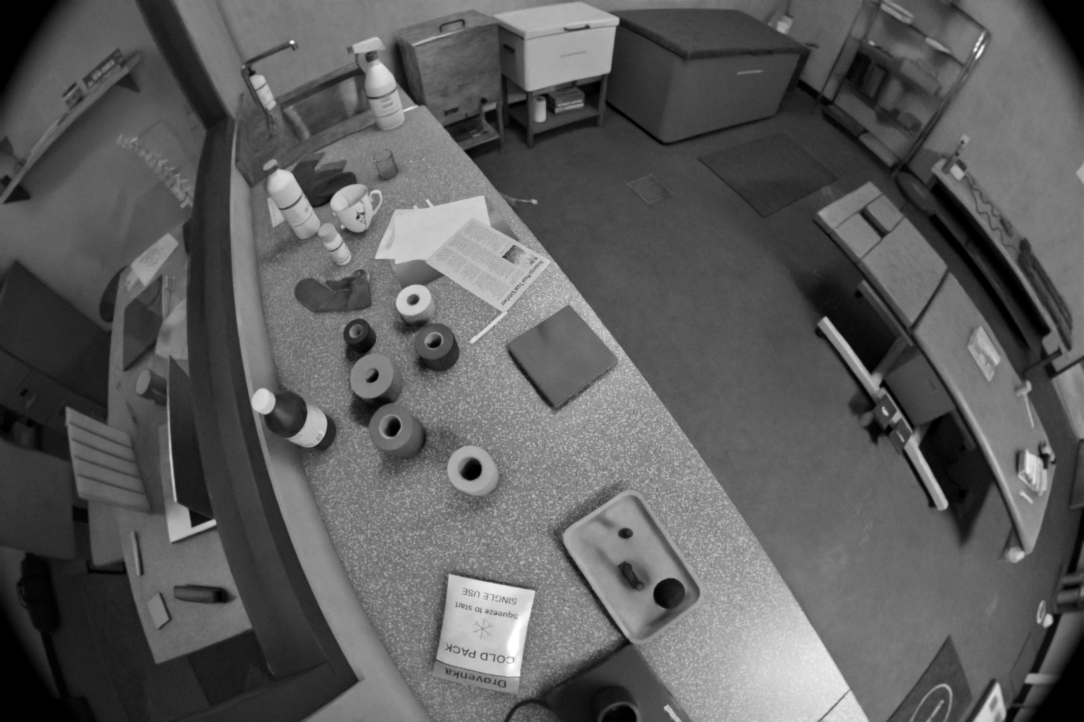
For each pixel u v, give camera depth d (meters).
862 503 1.371
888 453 1.465
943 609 1.073
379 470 0.593
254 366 0.581
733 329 1.744
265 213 0.854
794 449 1.495
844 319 1.788
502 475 0.596
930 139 2.080
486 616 0.479
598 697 0.423
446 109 1.792
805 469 1.455
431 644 0.478
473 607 0.485
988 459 0.910
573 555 0.527
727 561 0.534
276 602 0.369
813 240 2.026
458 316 0.716
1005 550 0.870
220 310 0.555
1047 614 0.796
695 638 0.482
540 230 1.975
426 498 0.577
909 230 1.371
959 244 2.184
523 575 0.531
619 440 0.622
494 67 1.712
